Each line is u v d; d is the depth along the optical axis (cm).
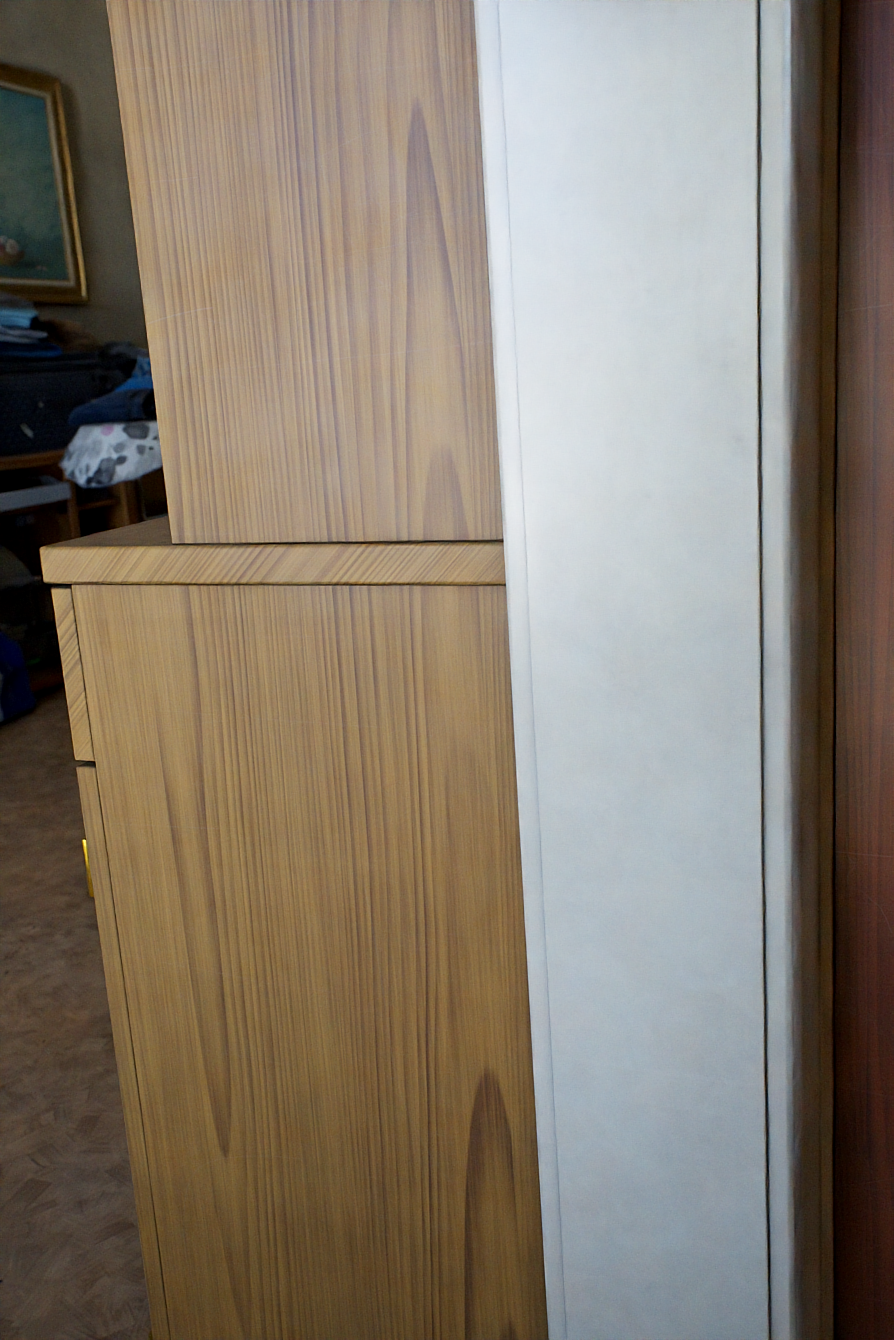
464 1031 84.7
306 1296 95.2
